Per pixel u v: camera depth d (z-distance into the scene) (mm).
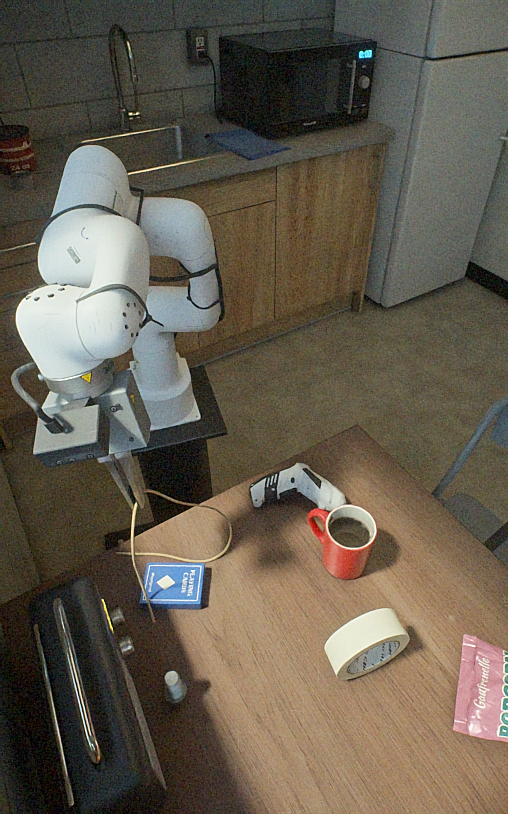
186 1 1960
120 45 1924
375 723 668
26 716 672
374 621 658
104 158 621
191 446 1077
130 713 547
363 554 764
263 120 1940
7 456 1967
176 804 606
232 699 688
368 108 2110
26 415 2019
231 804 606
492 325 2634
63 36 1814
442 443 2030
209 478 1223
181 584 786
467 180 2433
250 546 857
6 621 763
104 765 504
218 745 649
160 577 795
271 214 2032
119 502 1814
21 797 605
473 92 2129
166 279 722
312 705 683
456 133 2212
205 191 1817
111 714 539
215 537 870
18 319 520
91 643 592
